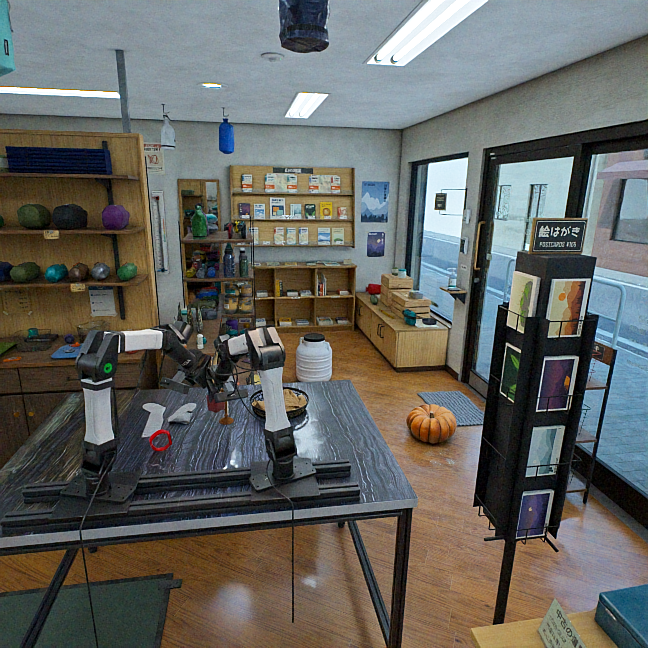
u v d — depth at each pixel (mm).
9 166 2477
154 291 3053
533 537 1324
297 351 4225
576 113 2748
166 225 5517
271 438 1350
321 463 1483
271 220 5552
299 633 1848
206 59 2798
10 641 1793
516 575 2148
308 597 2014
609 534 2418
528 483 1267
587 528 2460
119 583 2065
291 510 1322
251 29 2270
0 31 1487
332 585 2077
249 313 3749
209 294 4129
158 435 1712
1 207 2725
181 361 1534
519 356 1204
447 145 4459
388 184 5821
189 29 2284
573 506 2633
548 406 1190
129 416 1855
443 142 4544
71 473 1477
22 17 2158
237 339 1480
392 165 5767
